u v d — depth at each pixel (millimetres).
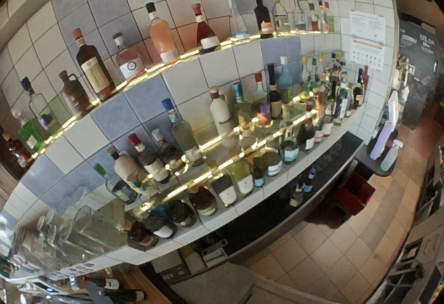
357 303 550
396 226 897
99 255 432
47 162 390
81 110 408
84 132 440
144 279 639
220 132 665
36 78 291
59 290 307
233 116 729
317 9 666
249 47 555
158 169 593
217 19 546
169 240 561
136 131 551
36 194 396
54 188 453
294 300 480
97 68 366
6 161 244
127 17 385
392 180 1313
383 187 1333
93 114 429
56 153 403
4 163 228
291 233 1469
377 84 680
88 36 348
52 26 215
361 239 1071
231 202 592
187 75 523
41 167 378
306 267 1134
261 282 617
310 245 1293
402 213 942
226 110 592
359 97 743
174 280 681
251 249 1000
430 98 1297
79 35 269
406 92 1098
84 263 402
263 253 1400
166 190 633
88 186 554
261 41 557
